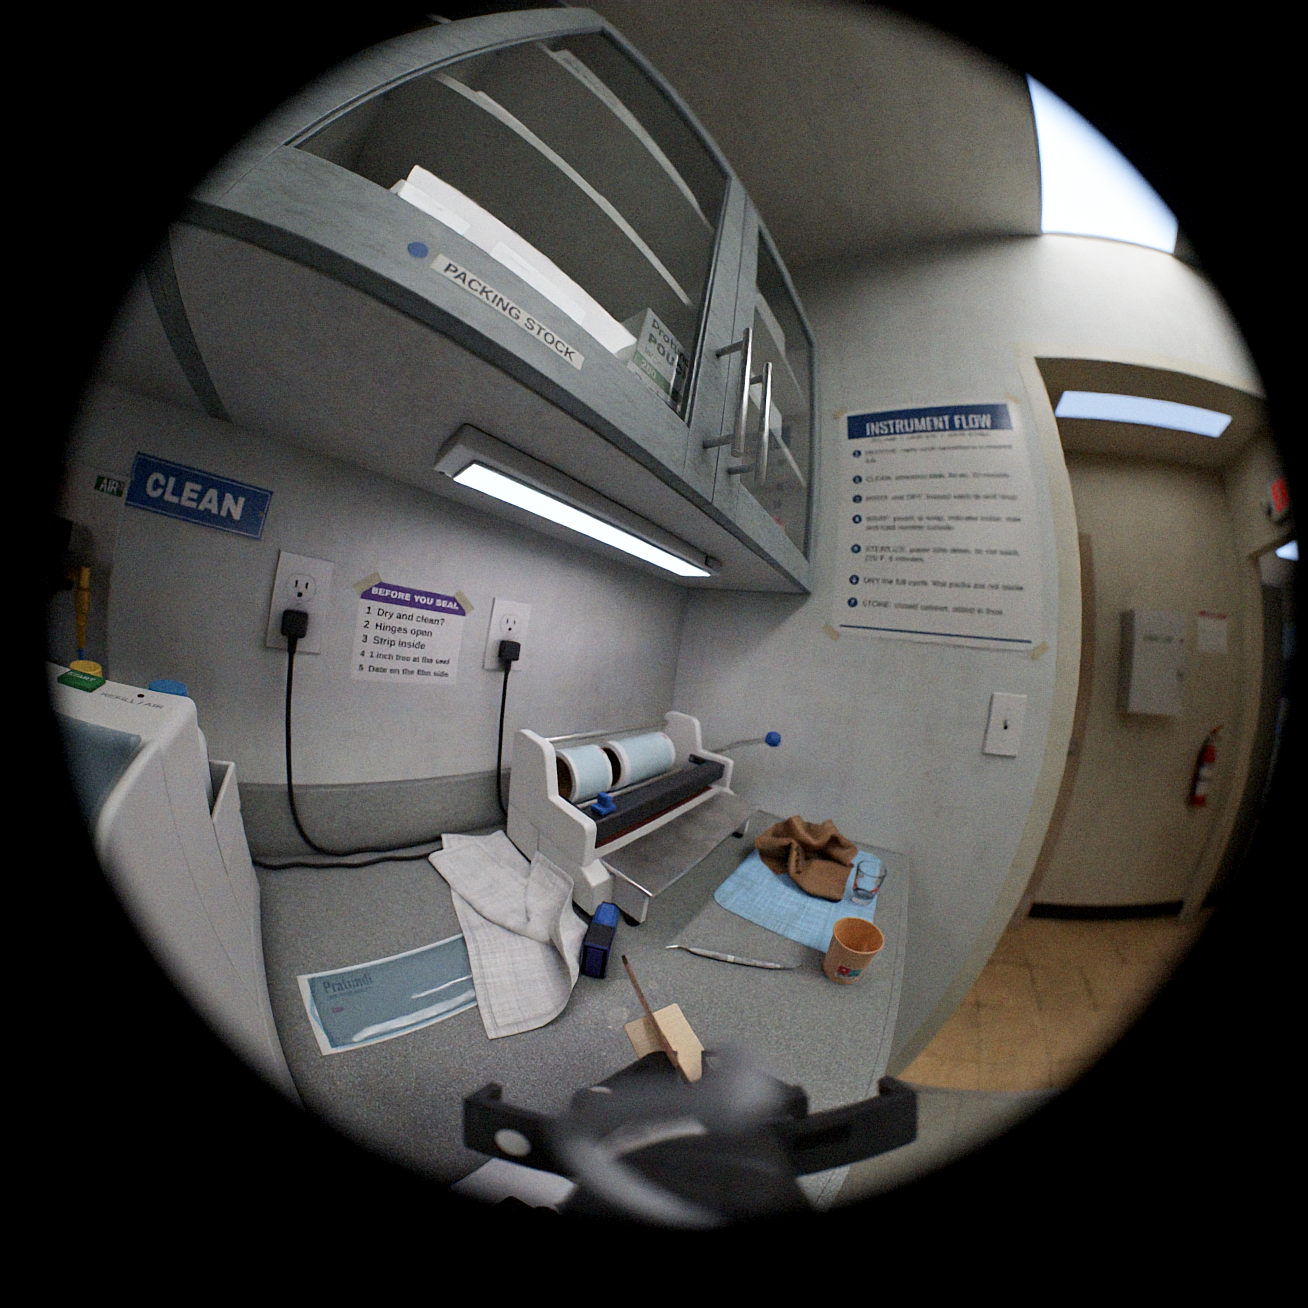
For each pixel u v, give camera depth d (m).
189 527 0.154
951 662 0.523
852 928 0.275
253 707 0.221
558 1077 0.112
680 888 0.405
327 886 0.211
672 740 0.732
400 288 0.100
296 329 0.101
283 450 0.235
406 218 0.085
